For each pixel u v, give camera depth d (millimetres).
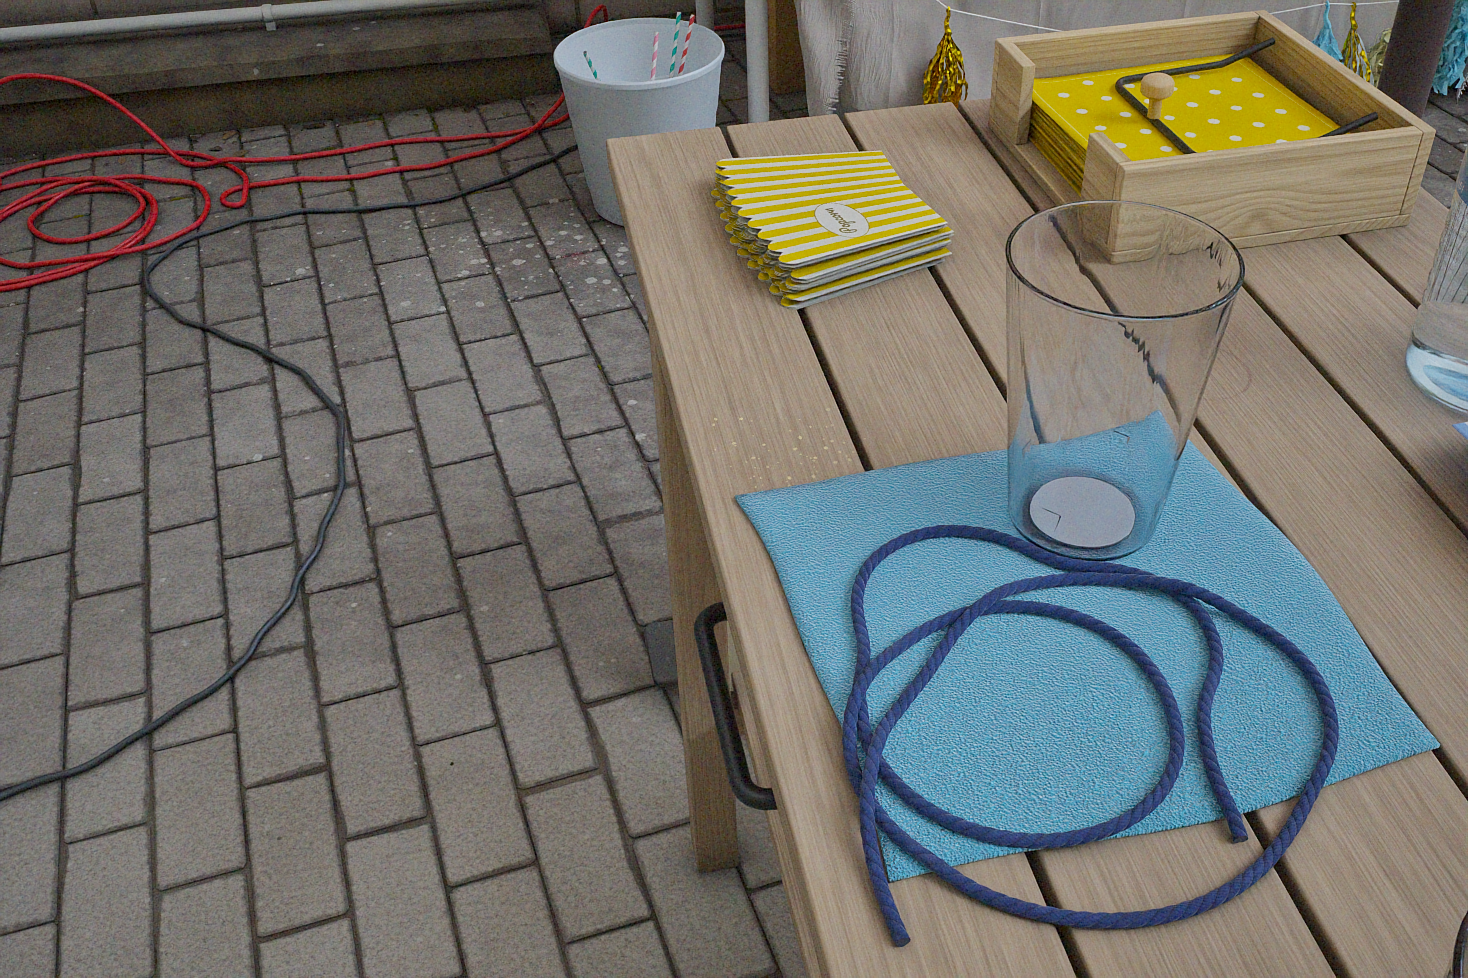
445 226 2434
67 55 2678
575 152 2645
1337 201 805
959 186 880
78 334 2200
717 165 872
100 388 2079
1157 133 848
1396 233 822
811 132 945
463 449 1936
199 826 1447
